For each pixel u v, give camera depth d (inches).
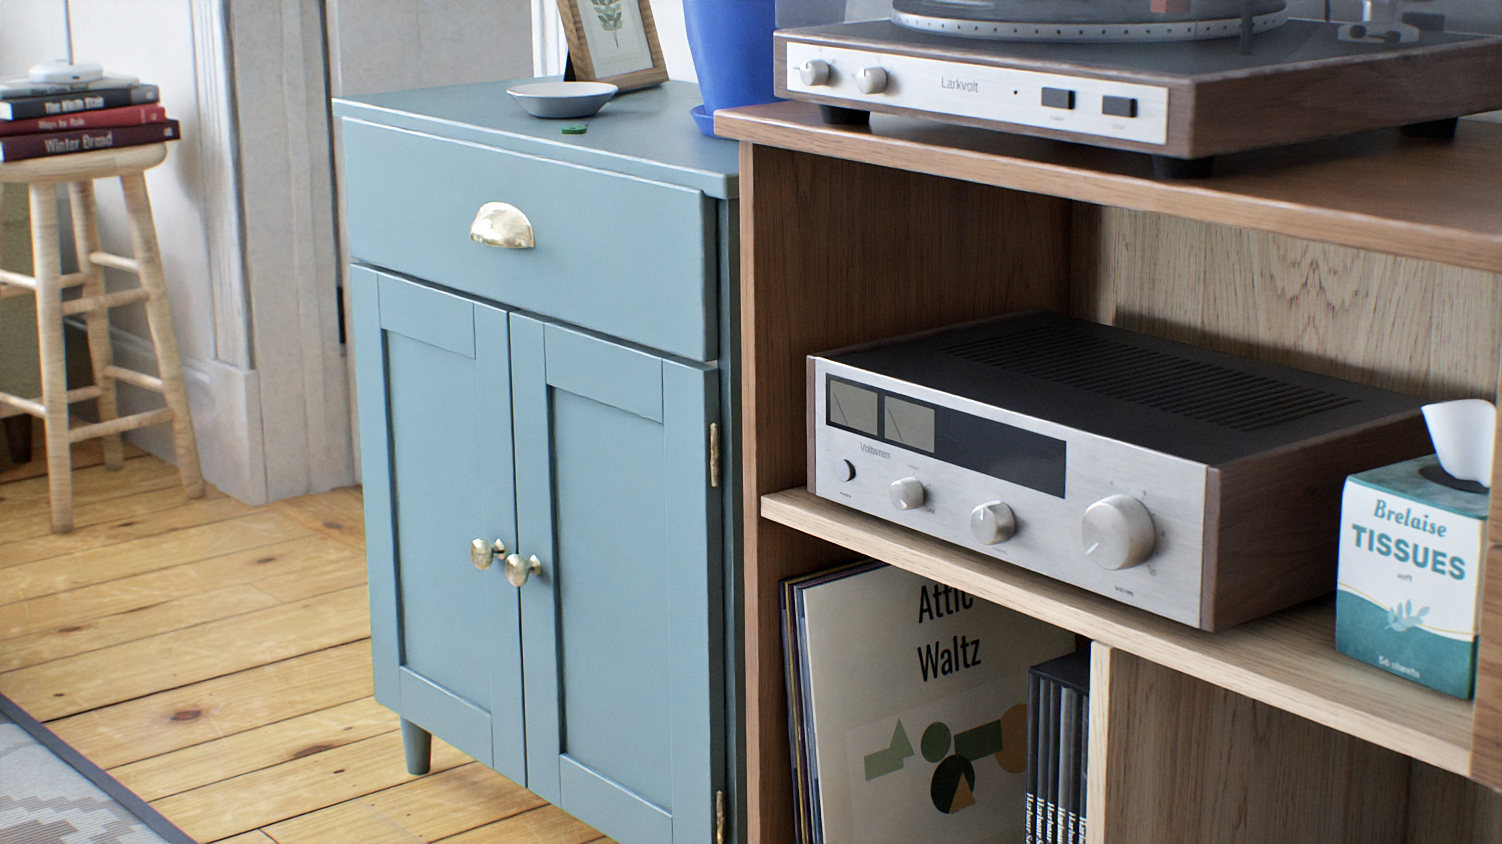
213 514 139.49
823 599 76.62
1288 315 75.49
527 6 143.66
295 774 102.53
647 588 83.20
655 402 80.28
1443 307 70.74
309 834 96.62
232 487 142.44
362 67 137.46
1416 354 71.82
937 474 69.28
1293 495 62.68
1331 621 63.83
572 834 96.36
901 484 69.70
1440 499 58.22
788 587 76.57
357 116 93.67
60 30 153.77
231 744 105.83
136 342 151.67
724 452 78.91
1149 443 63.38
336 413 142.98
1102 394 68.50
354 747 105.35
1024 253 81.23
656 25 101.75
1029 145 65.00
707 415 78.24
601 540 85.04
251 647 117.78
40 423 160.04
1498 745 53.48
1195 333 78.77
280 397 140.31
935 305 79.00
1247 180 58.94
